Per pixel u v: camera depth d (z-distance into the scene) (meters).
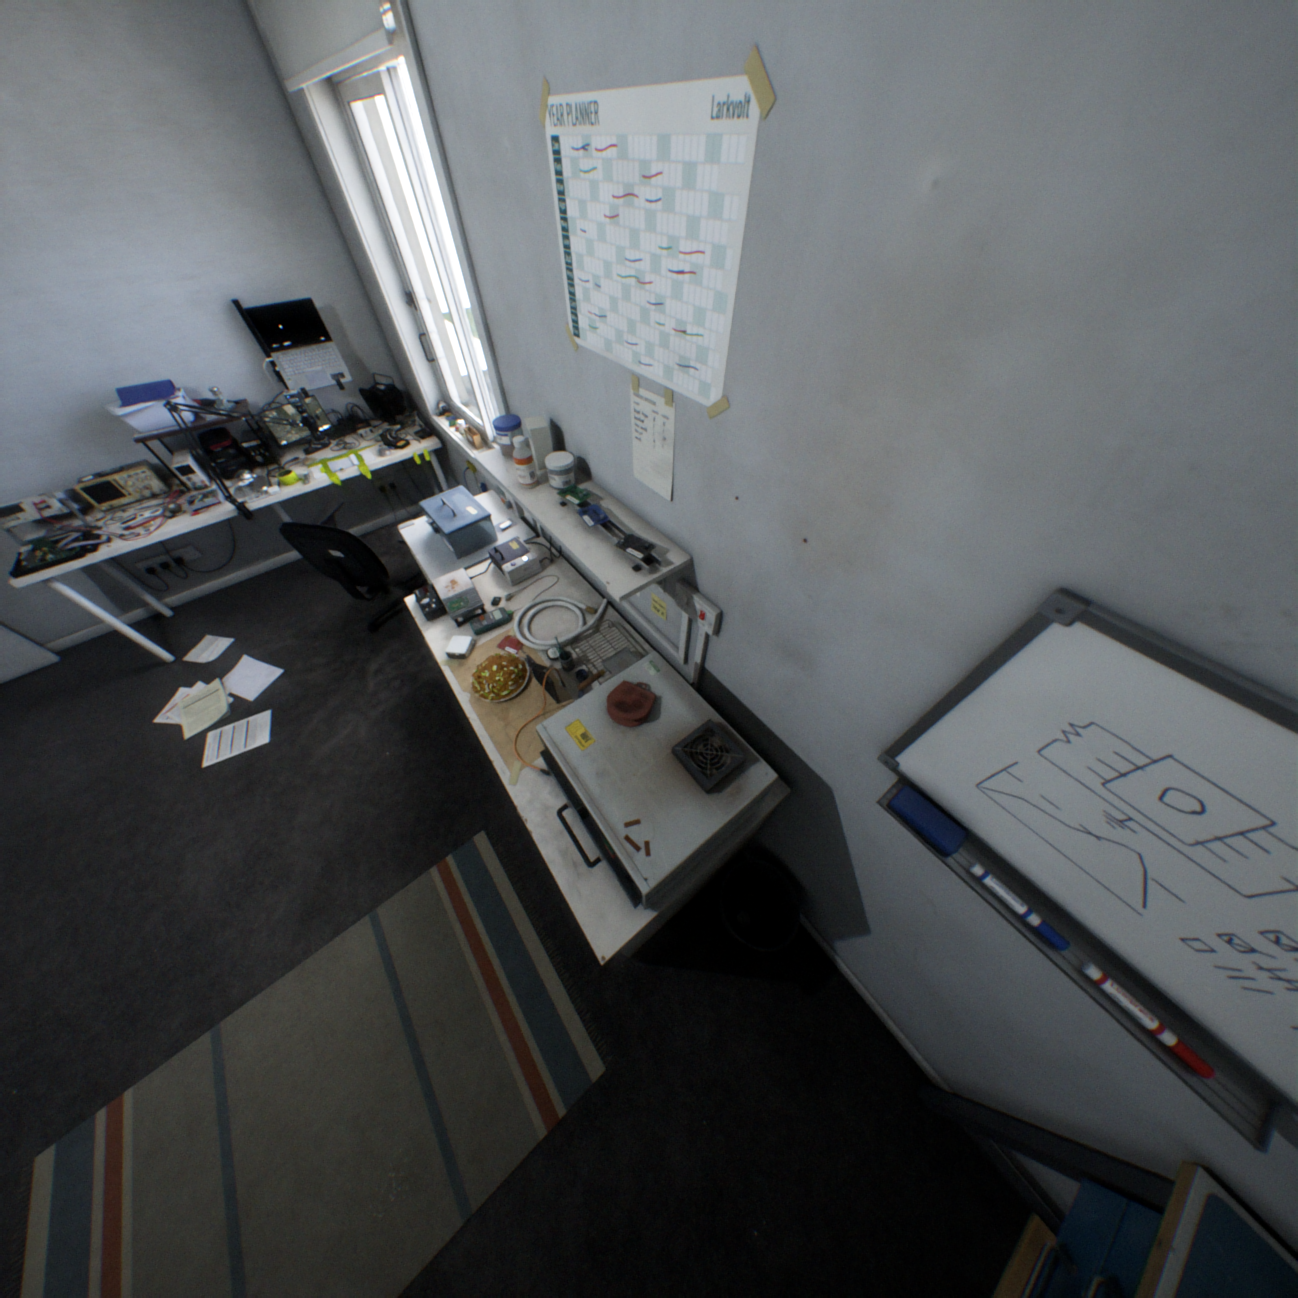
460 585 1.570
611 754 0.935
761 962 1.498
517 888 1.672
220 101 1.785
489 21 0.718
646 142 0.592
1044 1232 0.999
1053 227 0.343
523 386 1.309
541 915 1.611
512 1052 1.372
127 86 1.650
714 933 1.556
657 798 0.871
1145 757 0.455
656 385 0.817
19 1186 1.234
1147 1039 0.555
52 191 1.688
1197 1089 0.521
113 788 1.995
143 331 2.030
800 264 0.508
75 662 2.497
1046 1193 1.088
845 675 0.779
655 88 0.547
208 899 1.686
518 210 0.904
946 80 0.351
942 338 0.434
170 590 2.714
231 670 2.417
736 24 0.447
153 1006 1.482
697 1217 1.155
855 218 0.444
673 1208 1.166
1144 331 0.331
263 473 2.379
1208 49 0.262
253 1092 1.336
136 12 1.576
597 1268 1.110
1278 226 0.271
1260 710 0.368
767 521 0.752
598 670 1.382
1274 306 0.284
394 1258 1.129
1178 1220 0.612
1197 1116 0.626
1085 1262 0.680
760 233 0.528
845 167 0.431
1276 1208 0.595
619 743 0.951
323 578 2.895
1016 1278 0.961
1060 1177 1.000
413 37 0.902
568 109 0.673
